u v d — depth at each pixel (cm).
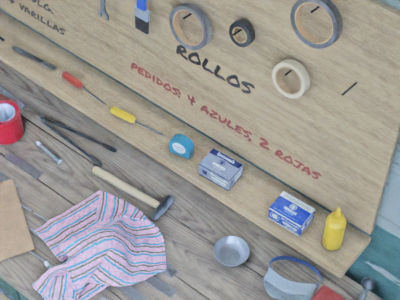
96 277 279.8
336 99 237.1
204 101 277.2
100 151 315.0
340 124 242.4
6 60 313.8
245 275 284.5
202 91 274.5
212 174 278.1
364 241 267.9
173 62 274.9
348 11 214.5
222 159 279.7
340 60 226.8
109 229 280.5
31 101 329.3
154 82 288.8
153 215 295.5
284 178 275.3
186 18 256.9
